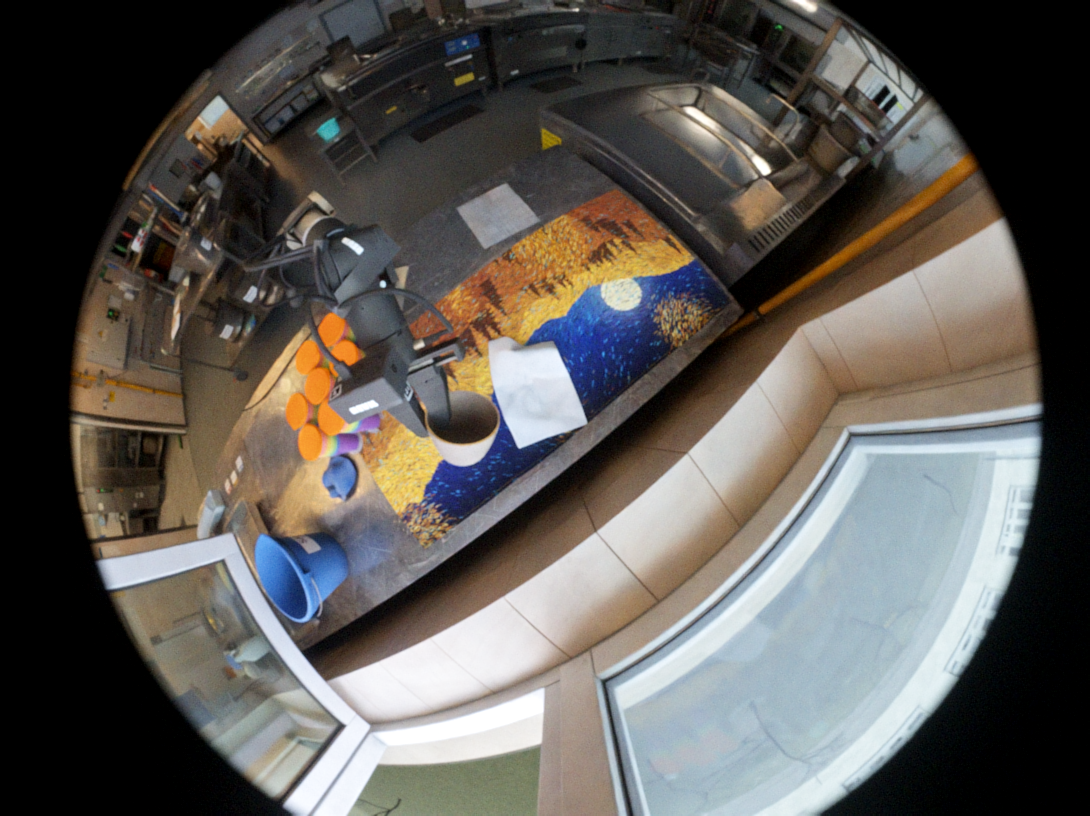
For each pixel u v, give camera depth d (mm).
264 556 439
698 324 683
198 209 761
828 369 494
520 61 1508
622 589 460
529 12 928
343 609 600
